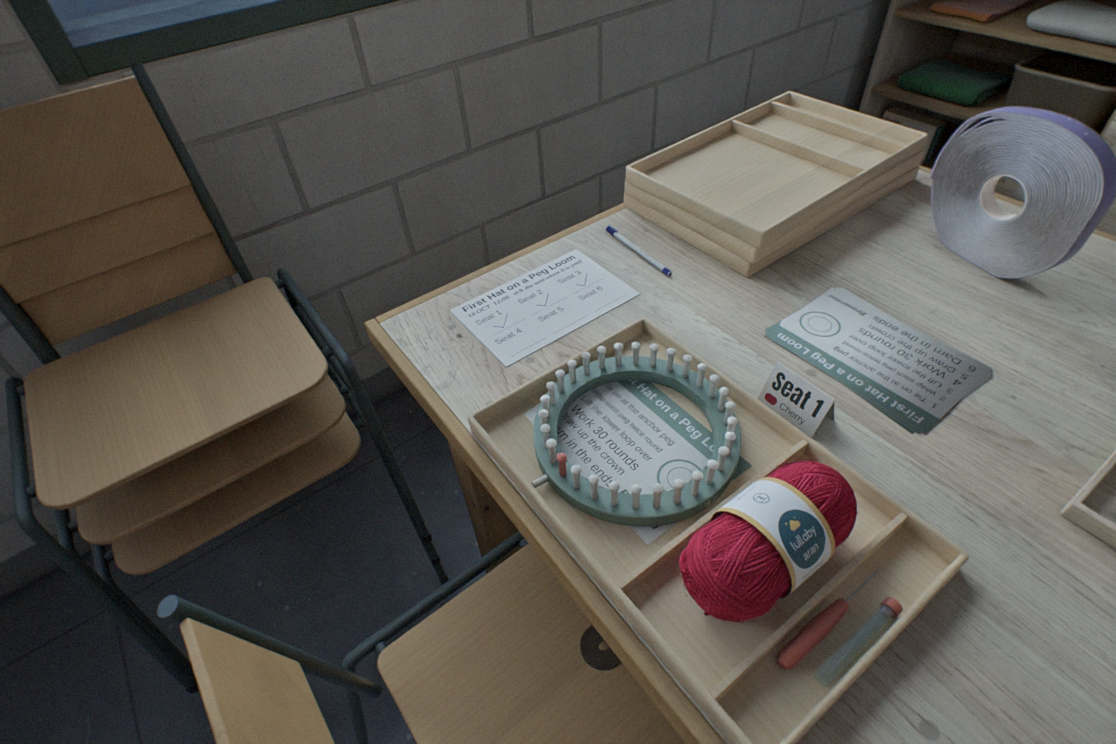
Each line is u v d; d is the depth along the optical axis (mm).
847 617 494
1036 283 778
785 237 820
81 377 951
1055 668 462
